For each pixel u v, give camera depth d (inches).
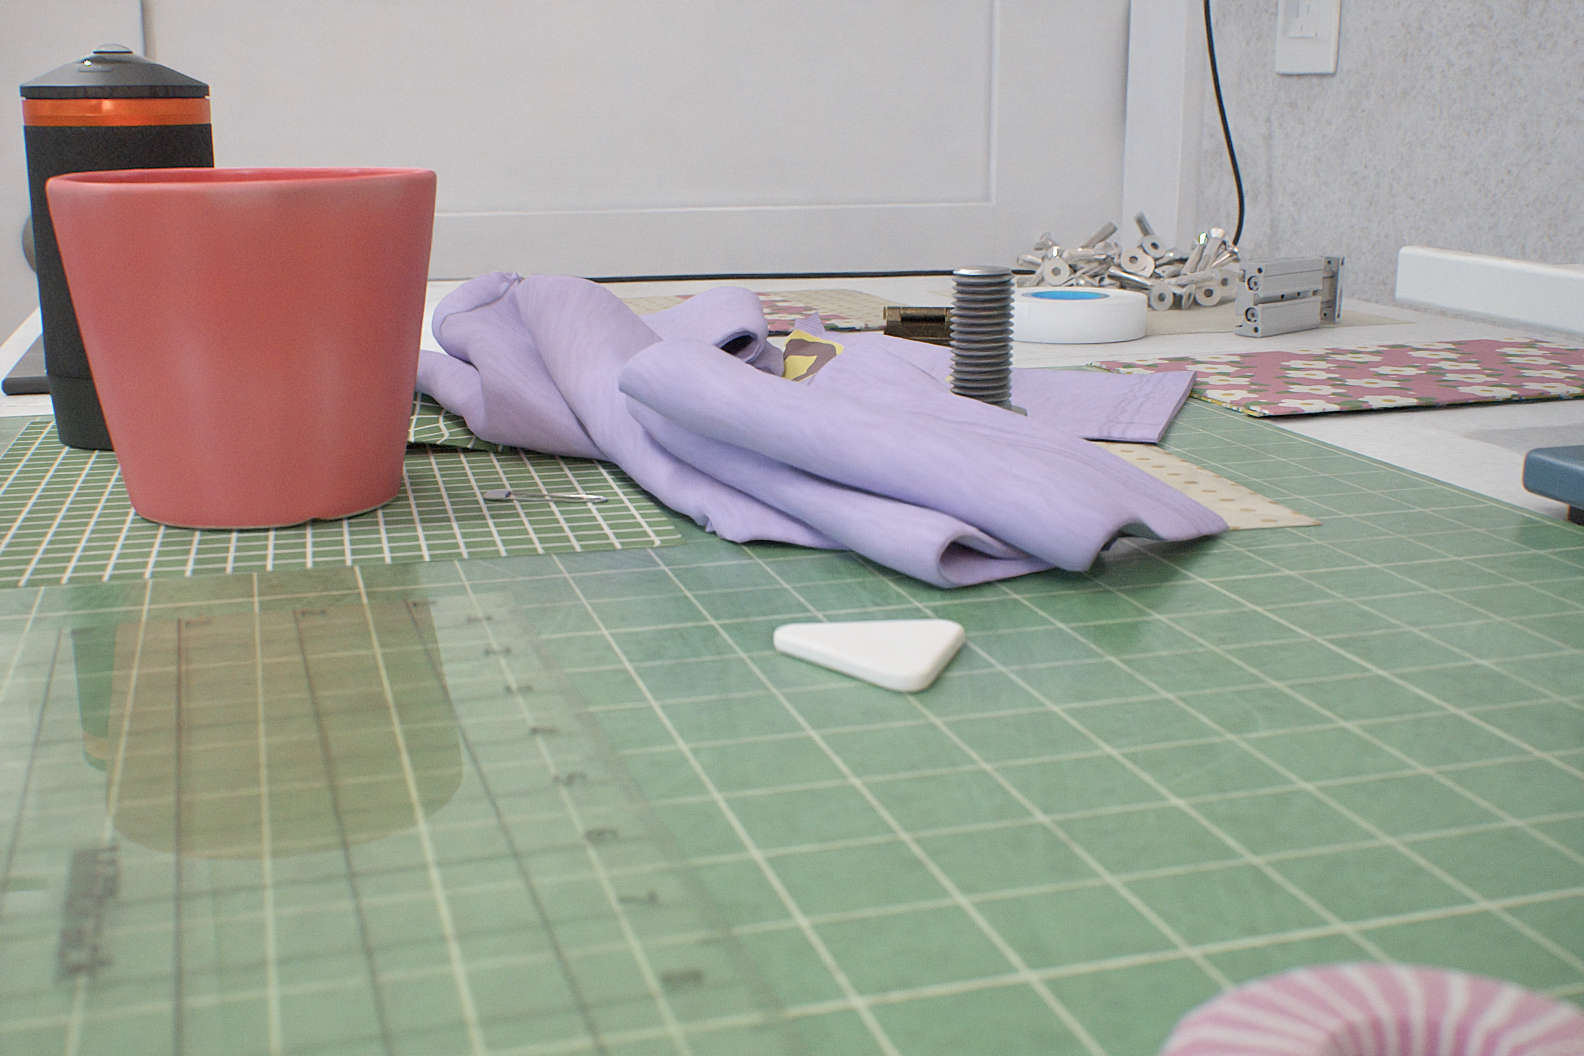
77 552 18.72
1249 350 33.99
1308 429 26.16
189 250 18.25
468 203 51.29
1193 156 52.60
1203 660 15.30
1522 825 11.87
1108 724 13.76
